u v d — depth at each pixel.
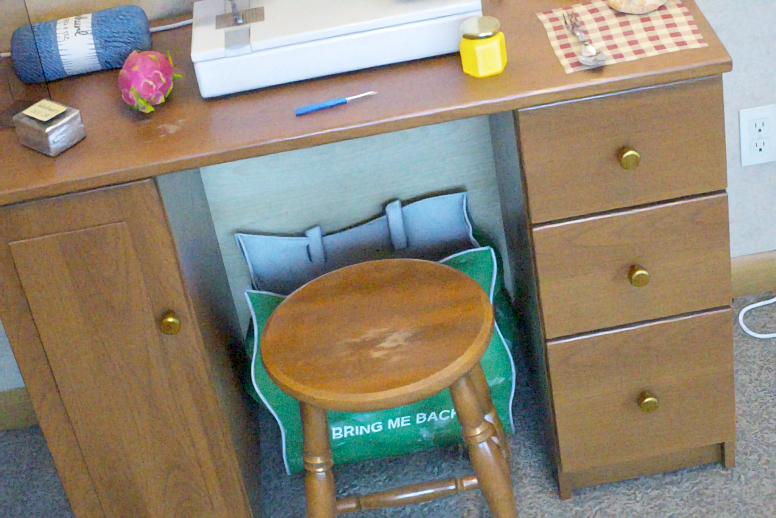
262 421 2.702
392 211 2.528
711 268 2.180
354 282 2.199
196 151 1.986
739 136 2.621
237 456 2.322
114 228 2.038
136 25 2.196
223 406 2.271
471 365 2.021
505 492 2.115
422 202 2.518
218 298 2.447
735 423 2.346
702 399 2.311
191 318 2.140
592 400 2.289
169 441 2.244
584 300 2.187
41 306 2.093
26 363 2.147
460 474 2.510
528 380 2.687
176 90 2.145
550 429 2.378
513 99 1.986
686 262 2.170
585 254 2.144
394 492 2.273
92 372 2.162
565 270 2.155
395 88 2.048
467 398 2.048
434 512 2.444
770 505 2.337
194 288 2.196
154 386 2.186
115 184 2.009
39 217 2.021
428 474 2.522
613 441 2.338
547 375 2.279
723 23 2.499
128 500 2.298
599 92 1.993
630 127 2.040
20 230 2.028
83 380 2.168
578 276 2.163
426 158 2.539
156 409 2.209
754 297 2.786
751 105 2.590
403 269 2.208
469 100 1.989
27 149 2.067
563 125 2.028
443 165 2.549
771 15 2.500
